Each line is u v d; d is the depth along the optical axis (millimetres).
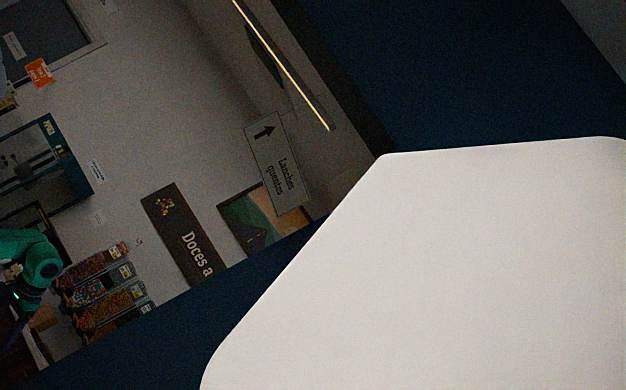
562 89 3670
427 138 3647
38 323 8597
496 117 3654
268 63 8362
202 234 9278
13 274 8824
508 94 3678
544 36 3739
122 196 9631
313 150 8589
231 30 9154
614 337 66
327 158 8281
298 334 74
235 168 9576
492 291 73
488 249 77
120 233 9446
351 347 71
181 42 10379
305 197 7779
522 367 66
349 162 7708
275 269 3535
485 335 69
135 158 9808
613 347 65
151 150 9822
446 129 3652
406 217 83
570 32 3736
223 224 9316
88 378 3462
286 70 7817
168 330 3494
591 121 3624
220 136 9770
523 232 78
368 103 3704
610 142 86
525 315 70
